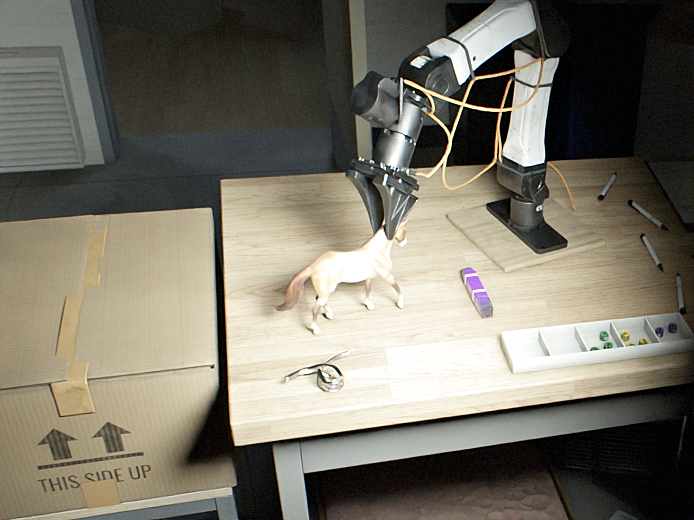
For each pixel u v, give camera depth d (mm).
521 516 2198
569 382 1562
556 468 2381
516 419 1643
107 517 1561
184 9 4834
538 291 1750
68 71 3521
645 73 3015
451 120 4040
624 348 1601
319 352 1538
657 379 1626
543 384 1546
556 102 3795
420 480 2250
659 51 2967
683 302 1763
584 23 4066
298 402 1438
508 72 1613
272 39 4978
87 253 1664
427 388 1499
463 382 1521
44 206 3462
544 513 2214
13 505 1485
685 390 1742
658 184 2139
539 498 2250
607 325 1661
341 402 1449
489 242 1842
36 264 1618
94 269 1629
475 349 1592
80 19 3433
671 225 2003
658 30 2932
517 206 1849
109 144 3717
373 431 1552
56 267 1618
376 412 1463
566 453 2334
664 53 2967
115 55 4598
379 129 4066
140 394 1452
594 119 3886
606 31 4119
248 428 1400
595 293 1767
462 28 1570
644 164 2217
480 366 1558
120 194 3588
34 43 3428
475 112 3693
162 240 1724
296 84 4560
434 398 1487
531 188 1800
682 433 2190
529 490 2266
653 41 2954
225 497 1619
